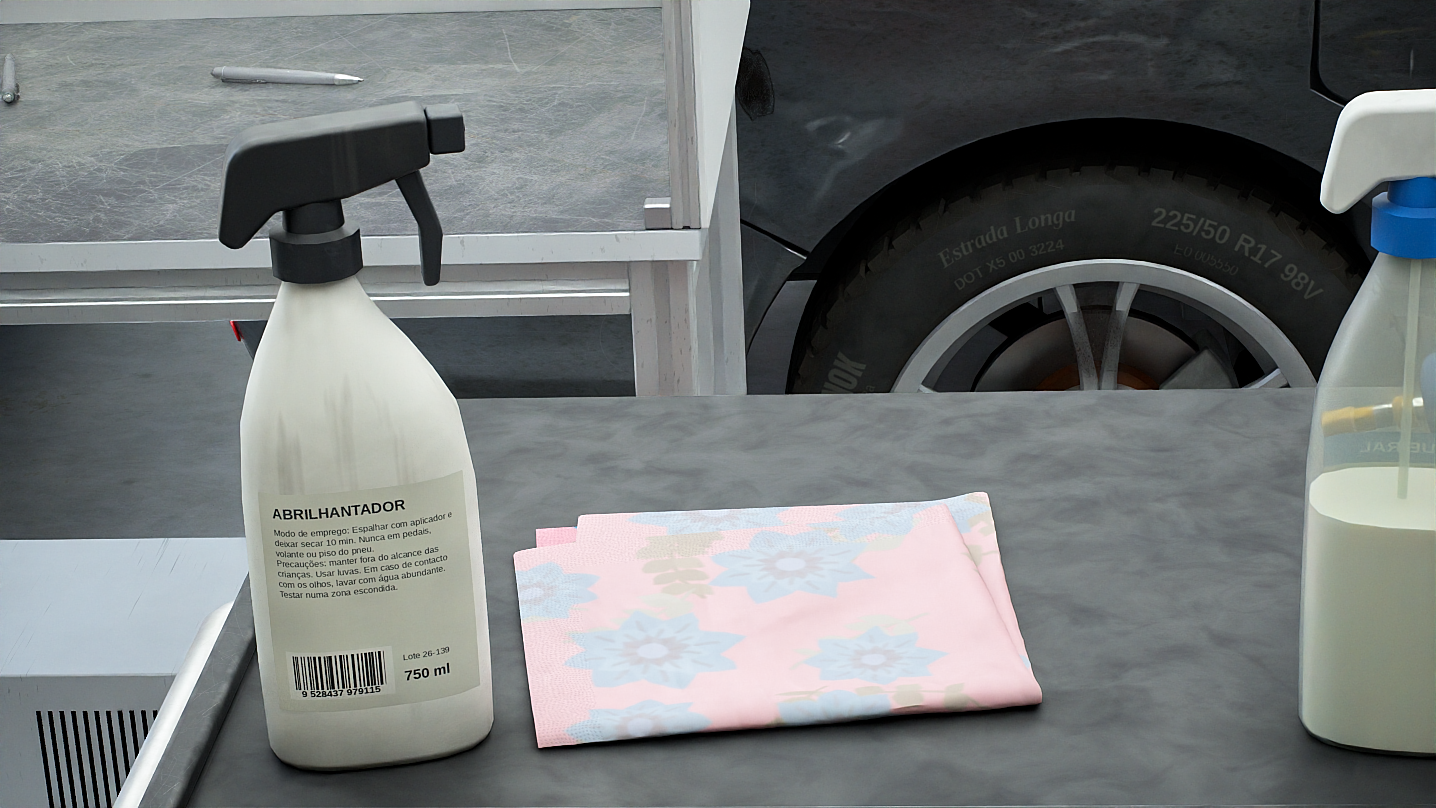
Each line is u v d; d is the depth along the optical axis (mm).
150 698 2575
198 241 2204
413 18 2735
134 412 4180
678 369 2230
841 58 2932
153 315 2239
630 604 1361
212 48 2671
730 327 2791
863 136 2953
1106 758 1224
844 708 1253
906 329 3053
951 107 2933
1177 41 2898
